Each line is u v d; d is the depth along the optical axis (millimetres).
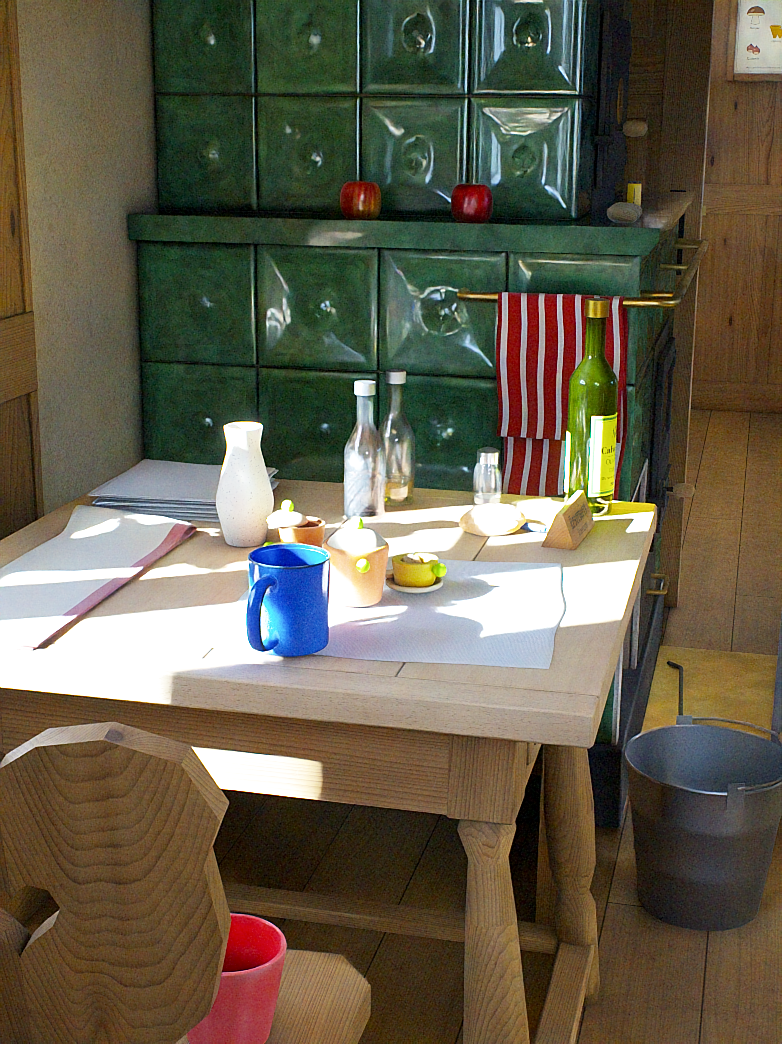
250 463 1895
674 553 4049
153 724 1613
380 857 2729
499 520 1987
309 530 1839
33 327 2380
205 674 1492
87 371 2635
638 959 2409
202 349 2811
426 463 2774
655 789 2443
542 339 2577
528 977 2357
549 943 2256
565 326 2565
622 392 2599
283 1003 1476
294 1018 1451
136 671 1506
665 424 3453
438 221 2642
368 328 2725
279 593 1516
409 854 2741
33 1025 1176
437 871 2681
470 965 1595
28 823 1096
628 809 2924
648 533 2007
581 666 1523
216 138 2826
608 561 1875
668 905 2505
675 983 2344
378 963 2392
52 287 2483
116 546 1898
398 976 2357
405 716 1448
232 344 2796
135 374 2840
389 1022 2238
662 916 2522
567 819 2166
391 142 2750
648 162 3826
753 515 5043
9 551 1896
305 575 1514
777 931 2495
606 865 2707
